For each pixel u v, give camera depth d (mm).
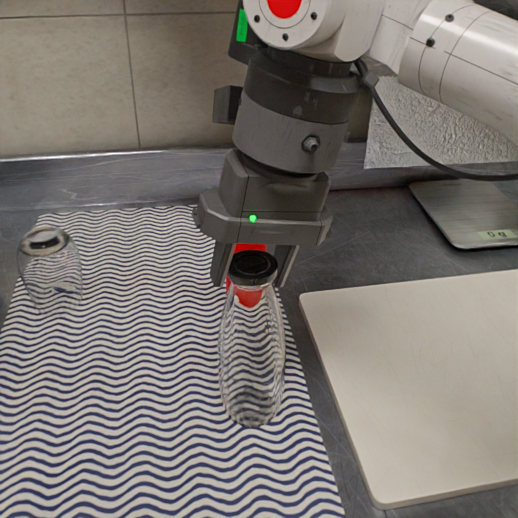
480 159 1005
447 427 599
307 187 458
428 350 695
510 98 330
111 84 901
